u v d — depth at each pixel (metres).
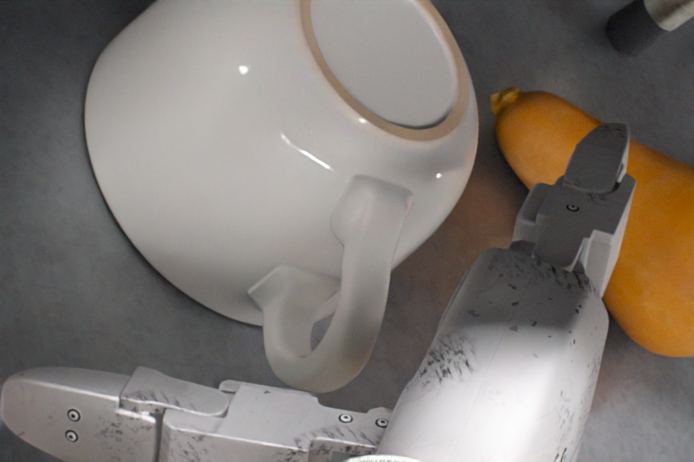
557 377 0.426
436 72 0.540
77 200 0.531
